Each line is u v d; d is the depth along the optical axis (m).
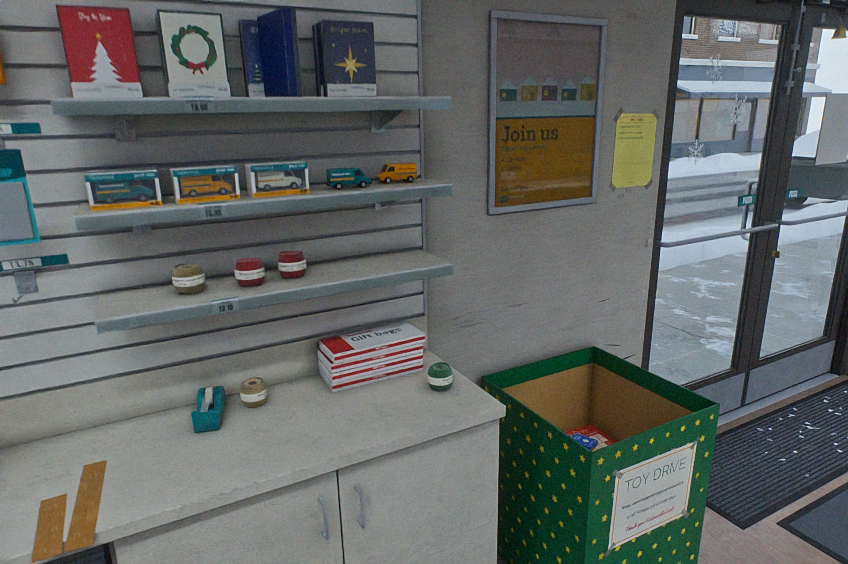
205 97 1.176
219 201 1.263
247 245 1.523
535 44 1.809
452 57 1.683
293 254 1.443
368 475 1.366
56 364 1.365
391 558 1.466
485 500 1.579
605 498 1.617
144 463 1.277
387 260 1.622
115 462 1.284
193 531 1.185
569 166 2.000
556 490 1.712
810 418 2.963
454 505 1.527
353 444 1.331
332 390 1.589
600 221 2.138
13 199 1.145
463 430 1.476
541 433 1.737
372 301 1.747
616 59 1.983
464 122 1.756
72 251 1.323
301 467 1.247
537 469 1.787
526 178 1.923
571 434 2.212
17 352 1.320
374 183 1.552
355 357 1.589
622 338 2.364
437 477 1.473
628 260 2.265
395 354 1.657
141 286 1.422
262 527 1.262
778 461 2.607
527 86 1.834
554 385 2.200
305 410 1.495
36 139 1.247
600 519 1.630
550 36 1.829
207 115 1.389
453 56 1.684
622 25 1.959
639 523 1.729
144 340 1.447
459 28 1.671
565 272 2.117
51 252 1.303
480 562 1.632
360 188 1.442
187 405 1.539
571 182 2.022
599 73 1.951
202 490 1.177
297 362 1.665
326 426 1.413
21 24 1.179
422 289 1.811
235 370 1.581
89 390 1.414
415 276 1.529
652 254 2.355
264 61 1.329
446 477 1.488
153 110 1.139
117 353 1.424
